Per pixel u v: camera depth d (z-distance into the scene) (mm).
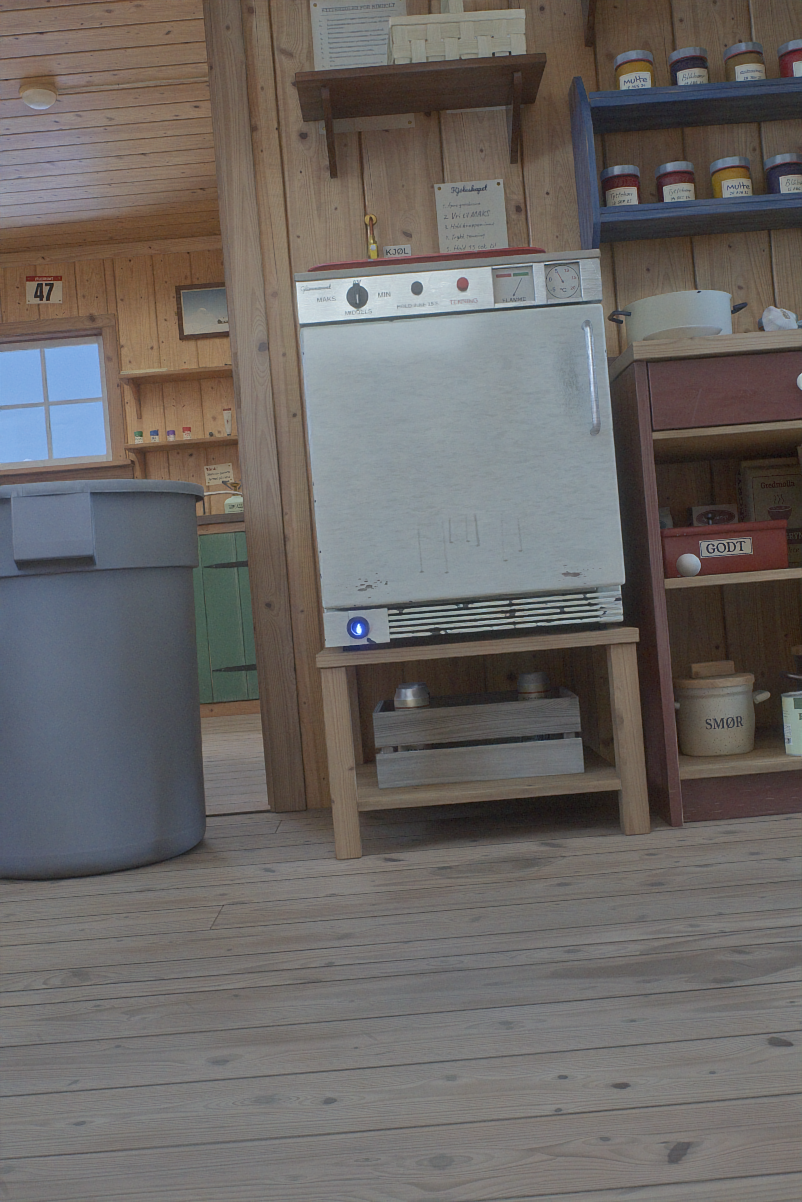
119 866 2180
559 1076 1120
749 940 1481
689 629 2703
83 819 2150
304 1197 929
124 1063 1242
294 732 2685
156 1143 1046
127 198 5167
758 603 2703
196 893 1976
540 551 2101
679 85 2533
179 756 2270
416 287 2086
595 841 2121
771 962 1392
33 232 5507
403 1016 1316
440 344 2098
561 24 2696
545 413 2100
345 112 2655
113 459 5792
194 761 2323
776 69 2698
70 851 2147
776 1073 1084
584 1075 1117
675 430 2185
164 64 3930
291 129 2695
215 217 5519
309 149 2696
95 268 5788
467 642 2131
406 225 2697
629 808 2143
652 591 2184
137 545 2187
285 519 2699
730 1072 1095
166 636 2251
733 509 2592
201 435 5797
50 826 2144
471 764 2268
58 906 1961
